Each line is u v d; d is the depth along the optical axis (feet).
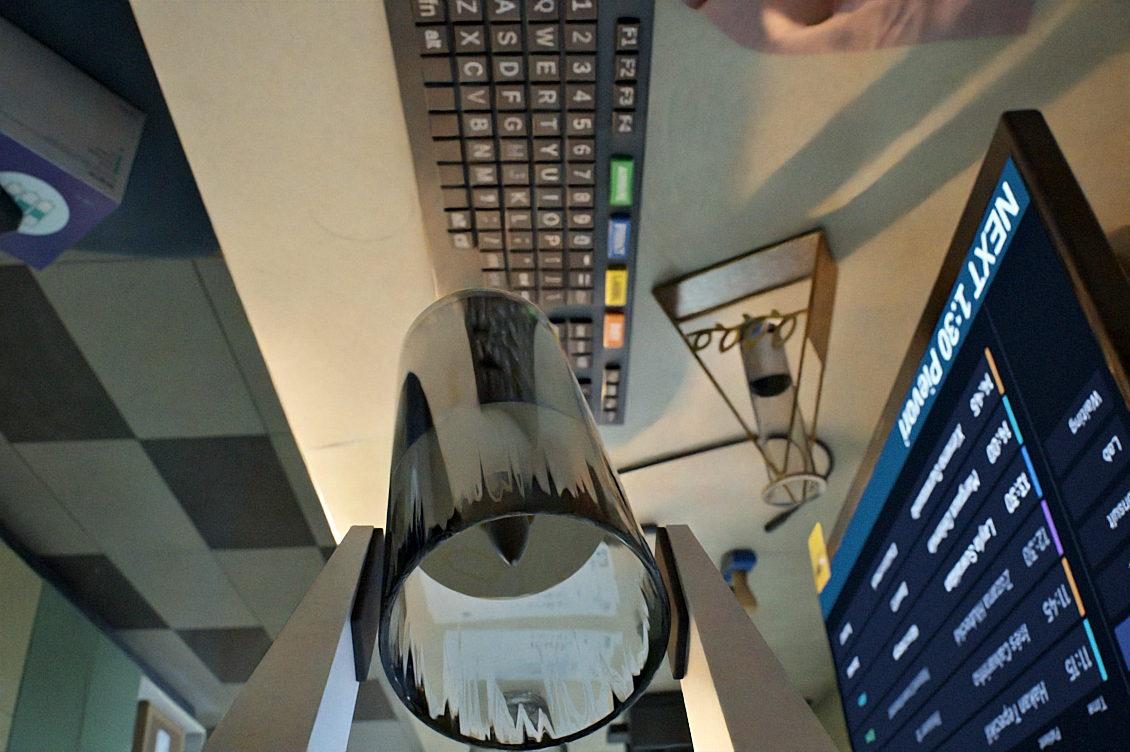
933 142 1.935
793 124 1.876
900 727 2.122
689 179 1.983
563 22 1.590
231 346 6.309
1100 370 1.209
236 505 8.114
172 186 2.966
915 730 2.021
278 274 2.141
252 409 6.933
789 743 0.455
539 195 1.901
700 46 1.713
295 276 2.150
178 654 11.060
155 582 9.340
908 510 1.985
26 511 8.009
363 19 1.624
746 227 2.112
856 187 2.029
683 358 2.506
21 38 2.456
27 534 8.360
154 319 6.028
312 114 1.783
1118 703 1.208
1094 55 1.770
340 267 2.136
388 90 1.750
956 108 1.863
